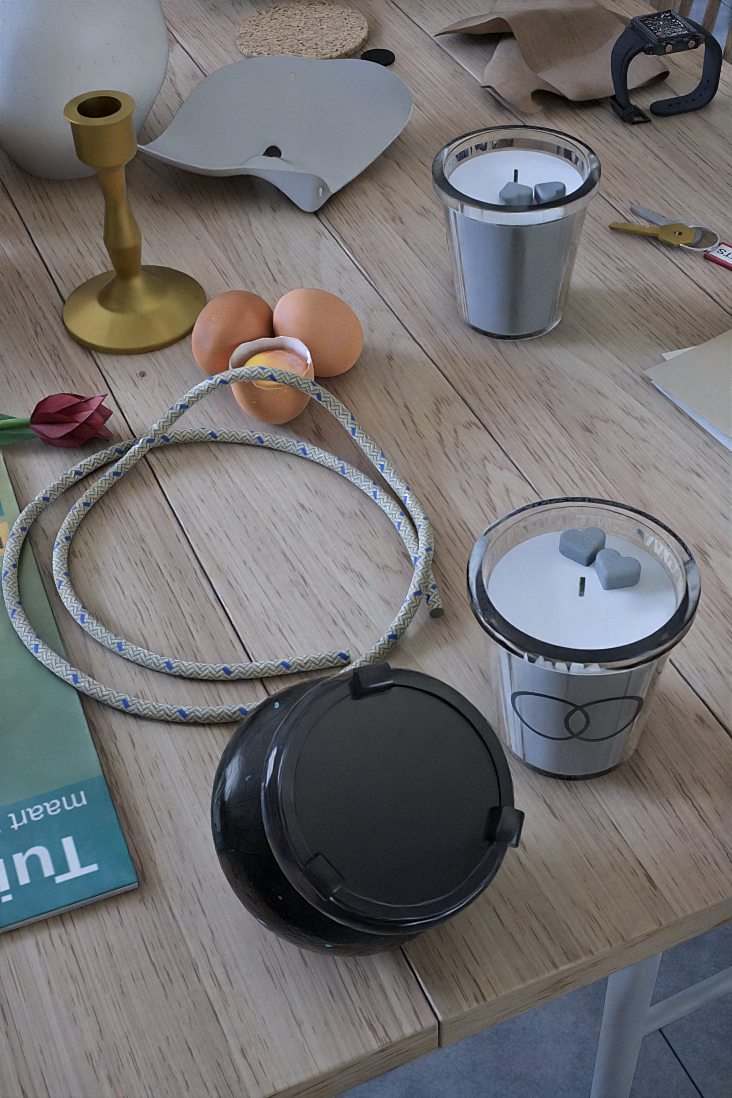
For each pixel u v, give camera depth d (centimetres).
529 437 77.7
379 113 98.7
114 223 82.1
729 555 71.0
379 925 50.1
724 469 75.4
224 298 80.3
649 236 90.7
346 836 50.4
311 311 78.7
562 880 58.6
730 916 59.0
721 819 60.3
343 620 69.0
